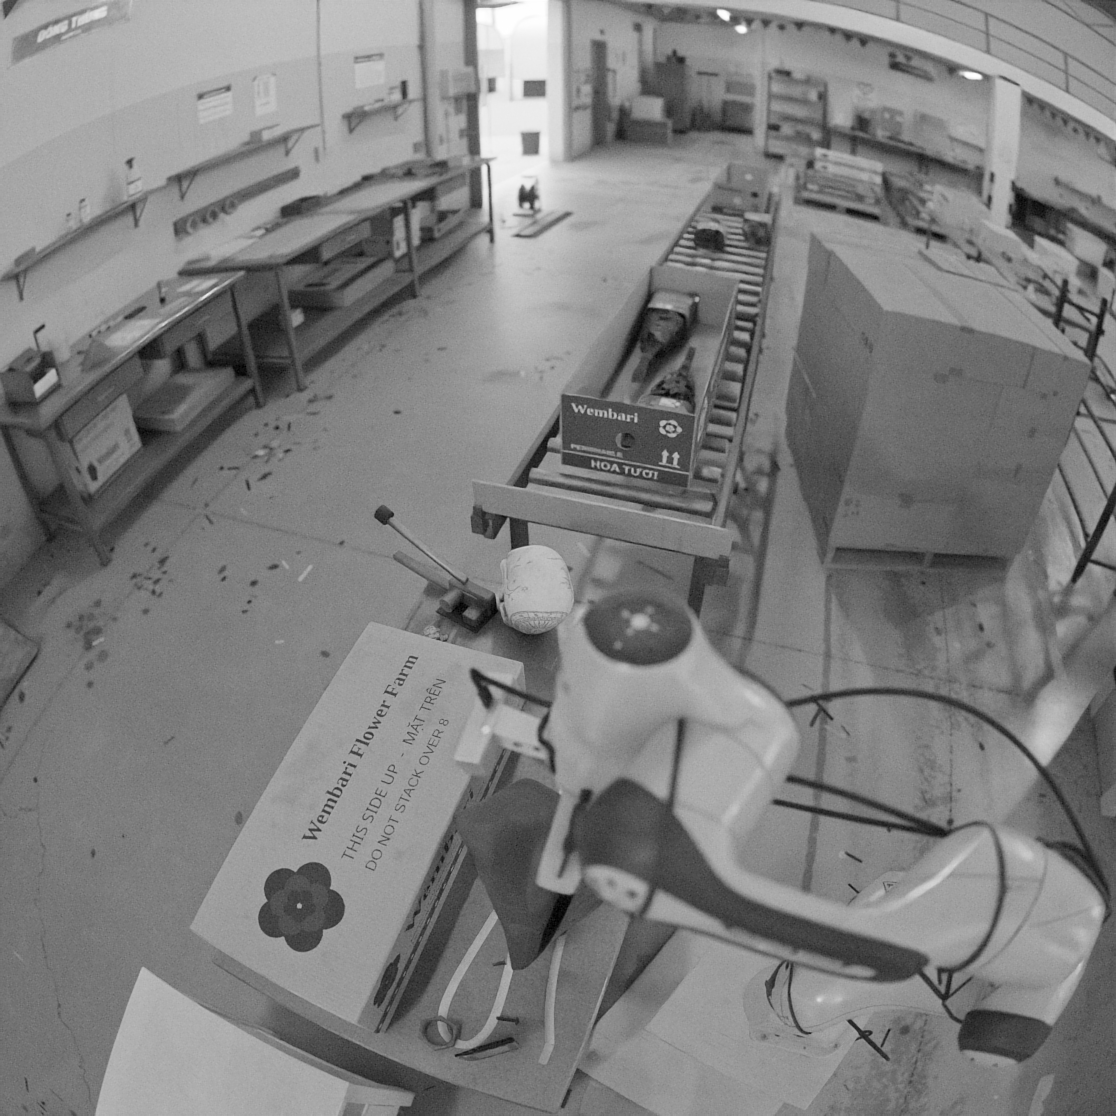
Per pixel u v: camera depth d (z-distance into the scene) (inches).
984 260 158.78
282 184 144.94
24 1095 26.33
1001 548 90.73
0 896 51.02
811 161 394.67
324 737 36.51
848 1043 32.07
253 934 27.27
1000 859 13.20
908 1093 41.32
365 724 37.28
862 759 73.02
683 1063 48.23
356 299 156.27
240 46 105.48
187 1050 29.84
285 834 31.82
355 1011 24.91
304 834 31.93
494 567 97.32
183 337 104.21
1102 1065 32.08
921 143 349.69
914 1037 46.53
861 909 13.51
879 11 369.22
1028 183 328.60
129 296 111.03
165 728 75.56
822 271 91.17
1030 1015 12.42
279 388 139.59
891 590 93.02
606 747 18.14
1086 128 260.27
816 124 366.57
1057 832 61.17
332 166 162.57
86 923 52.97
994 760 70.62
